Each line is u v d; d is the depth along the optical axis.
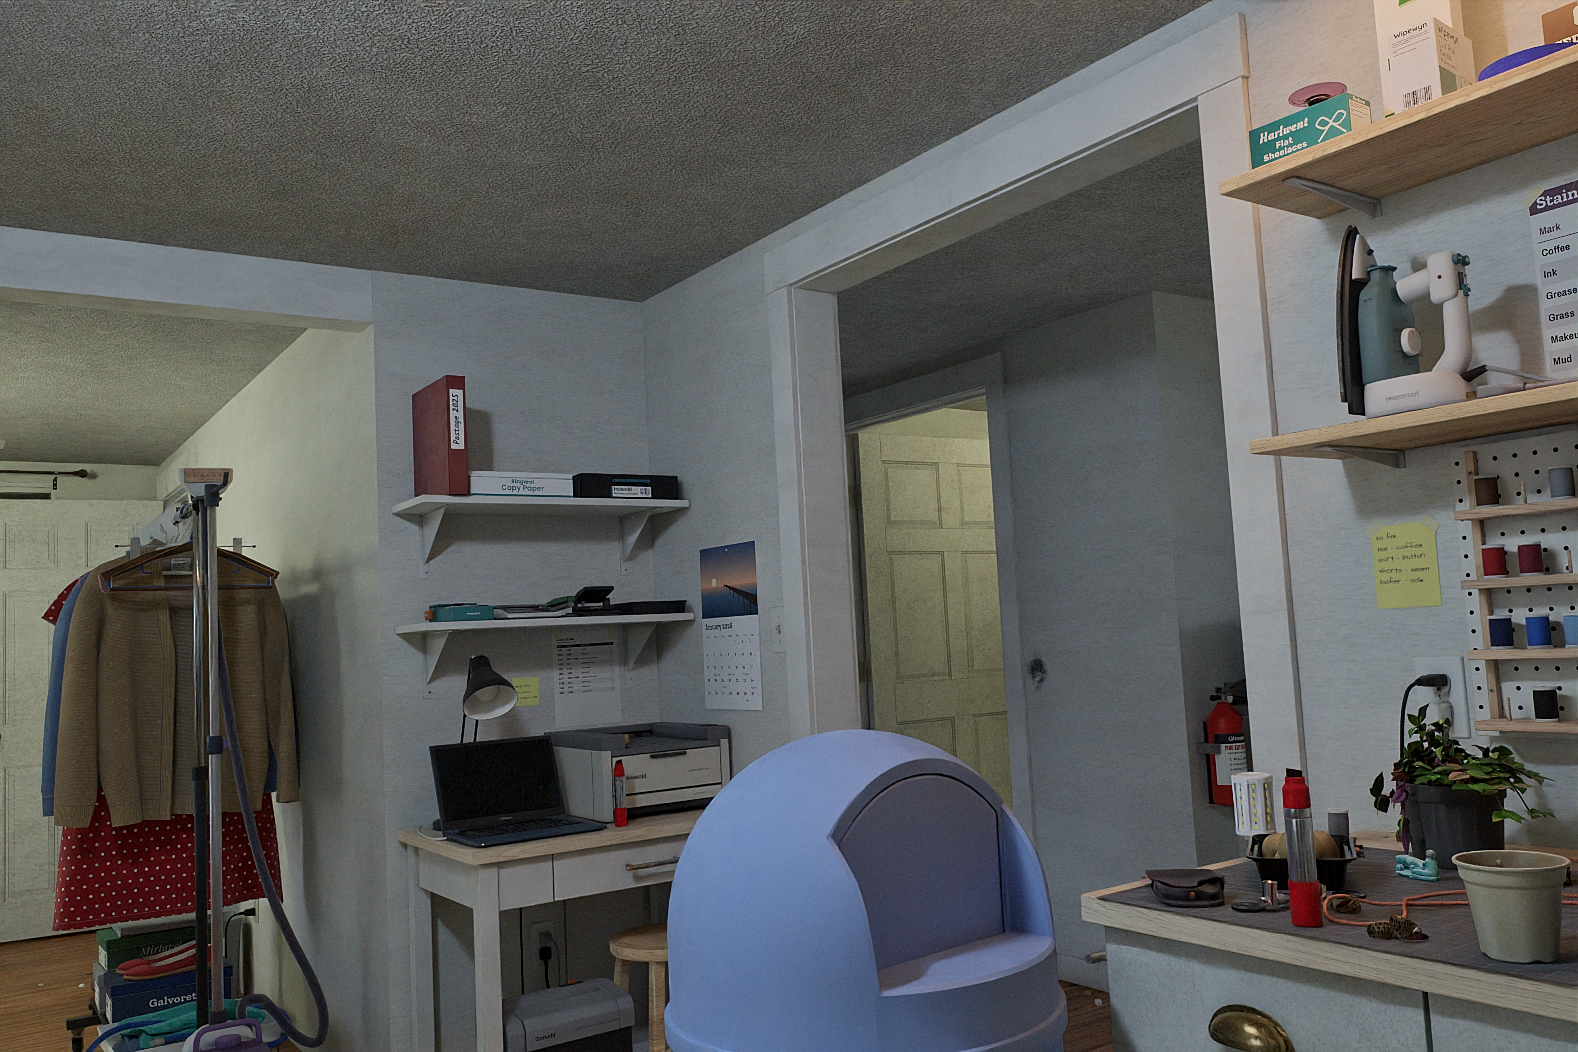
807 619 3.012
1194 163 2.827
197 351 4.041
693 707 3.470
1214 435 4.005
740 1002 1.315
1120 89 2.217
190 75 2.158
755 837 1.363
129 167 2.538
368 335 3.313
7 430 5.168
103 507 5.941
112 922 3.532
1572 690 1.600
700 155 2.631
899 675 5.330
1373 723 1.842
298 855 3.893
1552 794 1.639
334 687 3.565
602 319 3.657
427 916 3.132
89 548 5.902
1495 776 1.495
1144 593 3.918
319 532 3.712
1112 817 4.017
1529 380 1.666
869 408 5.035
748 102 2.383
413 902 3.119
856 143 2.610
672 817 3.125
